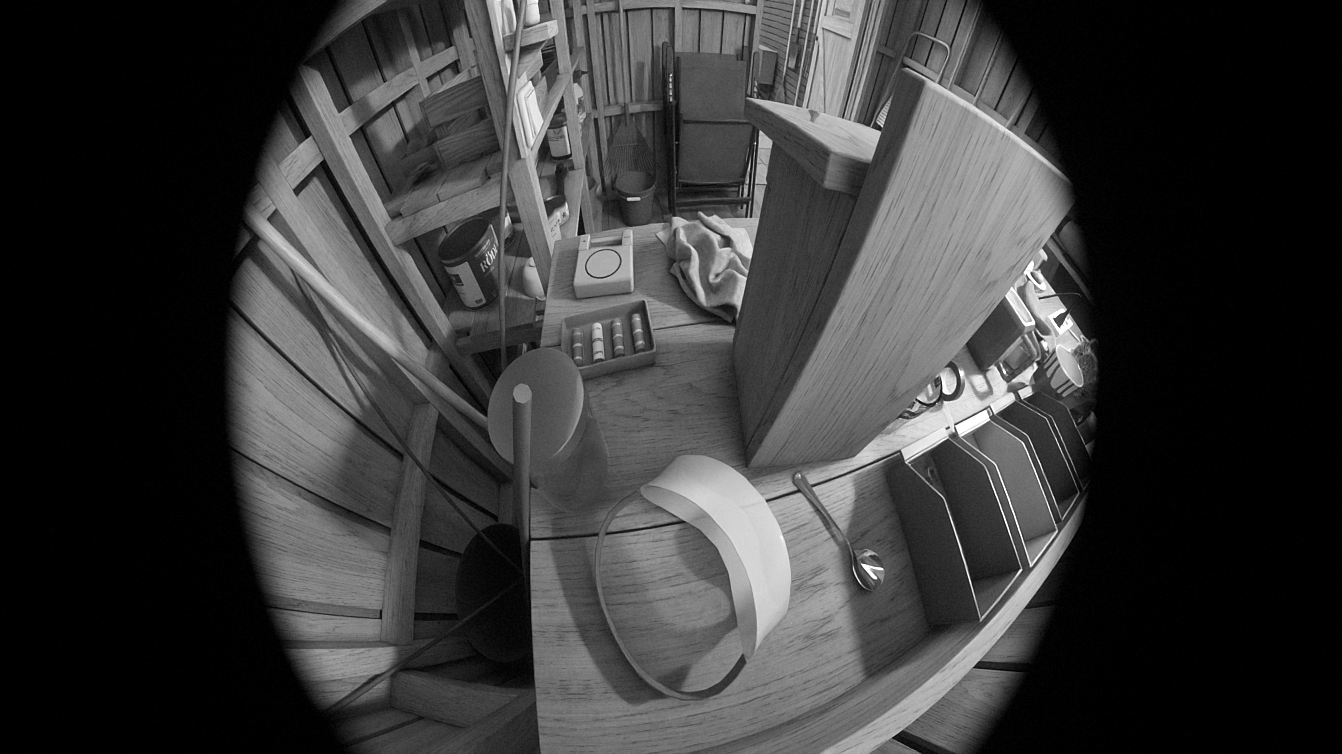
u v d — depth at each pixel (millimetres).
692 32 1418
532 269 769
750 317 292
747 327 304
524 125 391
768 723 187
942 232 95
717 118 1456
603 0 1217
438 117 413
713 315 405
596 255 429
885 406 215
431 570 613
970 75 916
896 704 134
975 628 151
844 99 1796
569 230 943
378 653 327
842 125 164
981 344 346
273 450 241
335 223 382
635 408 341
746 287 307
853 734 130
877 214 96
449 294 857
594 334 369
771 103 189
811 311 162
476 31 278
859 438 263
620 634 232
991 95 834
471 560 683
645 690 208
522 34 290
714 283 398
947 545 192
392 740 229
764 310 249
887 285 122
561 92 735
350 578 353
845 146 108
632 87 1644
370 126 443
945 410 325
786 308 200
